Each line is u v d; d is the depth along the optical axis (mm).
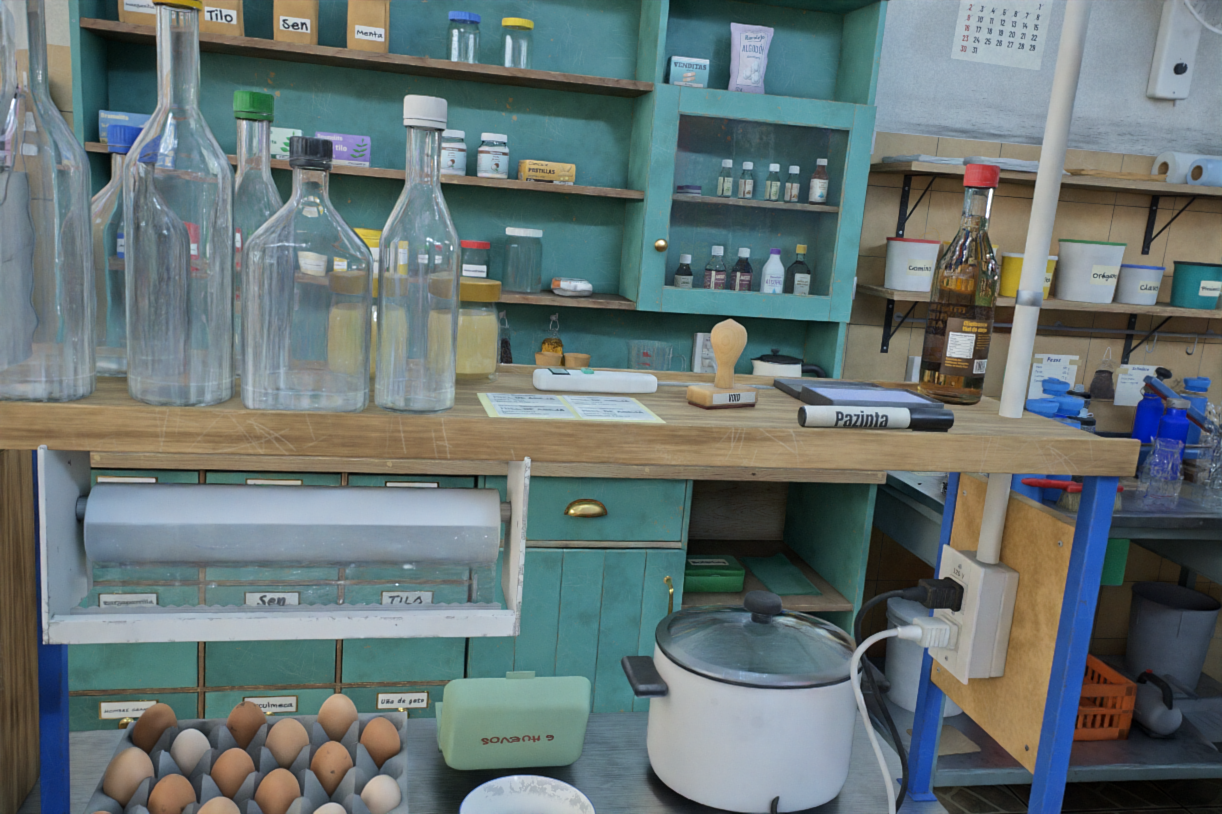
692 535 3035
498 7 2618
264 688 2347
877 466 820
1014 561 993
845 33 2788
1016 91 2978
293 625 745
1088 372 3221
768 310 2683
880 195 2962
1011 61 2952
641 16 2680
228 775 1028
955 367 1005
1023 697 974
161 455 2165
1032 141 3020
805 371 2784
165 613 737
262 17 2515
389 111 2617
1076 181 2800
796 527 2993
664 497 2444
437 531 799
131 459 2155
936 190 2993
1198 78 3083
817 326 2895
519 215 2737
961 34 2906
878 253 2998
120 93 2489
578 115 2713
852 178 2653
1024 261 951
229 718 1129
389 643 2383
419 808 1068
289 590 2310
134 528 753
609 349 2864
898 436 818
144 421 701
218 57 2515
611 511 2425
